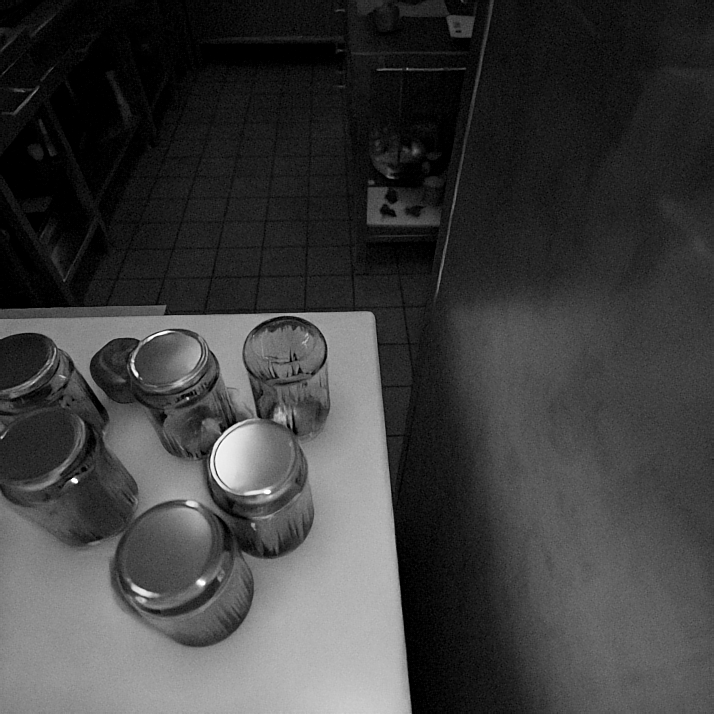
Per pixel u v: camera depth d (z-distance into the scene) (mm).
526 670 388
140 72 2889
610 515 261
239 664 481
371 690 469
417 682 983
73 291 2052
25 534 558
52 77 1787
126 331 755
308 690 468
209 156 2749
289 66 3552
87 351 729
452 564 642
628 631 247
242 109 3116
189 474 607
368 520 573
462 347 563
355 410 669
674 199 206
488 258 459
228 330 759
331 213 2421
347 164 2712
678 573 210
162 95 3229
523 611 392
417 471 916
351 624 504
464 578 580
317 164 2708
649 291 224
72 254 1908
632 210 236
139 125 2666
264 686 470
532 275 357
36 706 458
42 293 1767
